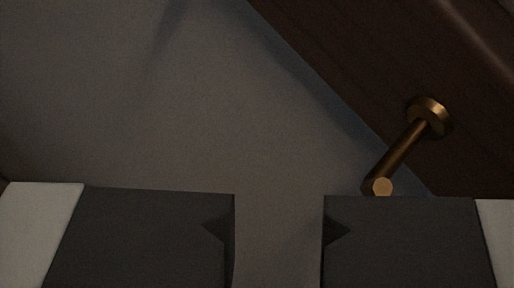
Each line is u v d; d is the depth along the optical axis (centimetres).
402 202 7.8
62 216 7.5
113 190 7.9
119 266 6.9
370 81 28.2
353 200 7.8
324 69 29.0
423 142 28.5
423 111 27.4
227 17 32.5
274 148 35.3
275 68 32.7
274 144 35.1
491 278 6.8
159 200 7.8
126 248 7.1
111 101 39.3
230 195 7.9
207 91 35.5
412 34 26.3
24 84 42.3
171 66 35.8
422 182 29.6
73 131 42.4
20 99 43.3
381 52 27.3
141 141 39.8
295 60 31.9
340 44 28.0
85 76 39.3
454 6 25.4
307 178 35.3
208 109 36.1
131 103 38.6
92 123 41.1
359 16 27.0
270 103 33.9
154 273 6.8
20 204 7.6
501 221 7.5
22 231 7.3
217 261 7.0
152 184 41.3
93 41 37.6
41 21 38.7
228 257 7.8
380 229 7.4
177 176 39.9
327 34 28.1
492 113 26.4
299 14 28.2
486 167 27.7
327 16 27.7
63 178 45.4
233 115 35.5
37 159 45.7
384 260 7.0
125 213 7.6
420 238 7.3
